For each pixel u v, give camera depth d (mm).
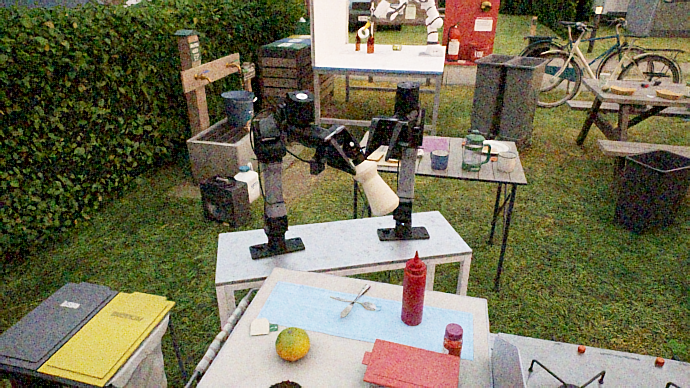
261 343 1083
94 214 3135
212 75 3869
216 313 2345
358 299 1226
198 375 1092
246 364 1026
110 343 1264
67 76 2773
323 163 1144
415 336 1103
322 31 4770
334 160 1070
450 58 6664
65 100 2771
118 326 1326
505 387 858
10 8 2624
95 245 2921
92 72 2977
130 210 3317
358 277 2618
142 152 3584
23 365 1194
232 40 4814
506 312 2356
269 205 1449
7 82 2285
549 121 5390
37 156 2607
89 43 2800
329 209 3376
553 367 1045
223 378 990
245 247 1575
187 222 3171
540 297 2465
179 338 2168
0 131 2391
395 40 11852
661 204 2944
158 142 3751
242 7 4830
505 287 2543
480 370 1011
